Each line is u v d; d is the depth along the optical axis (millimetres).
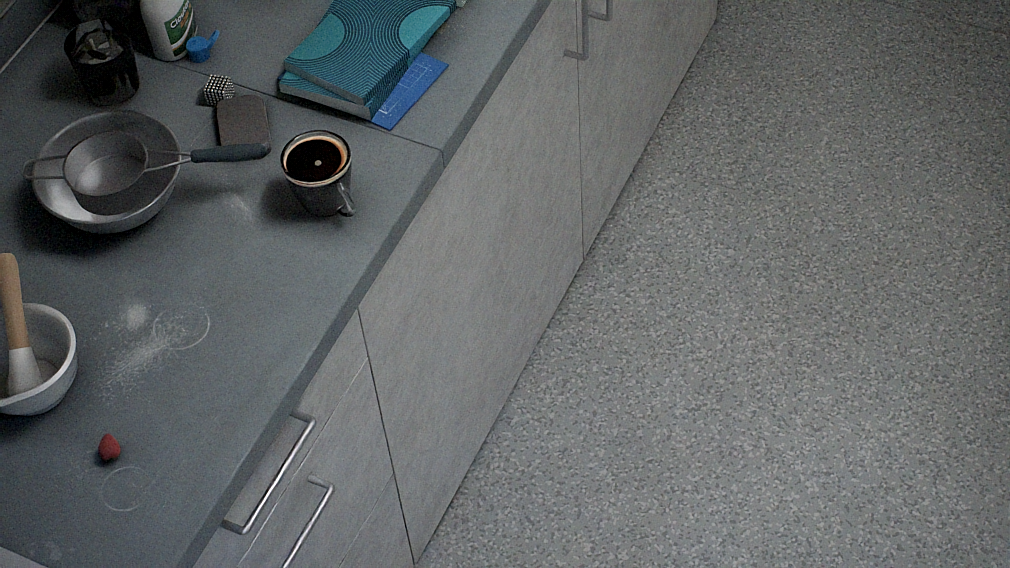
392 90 2093
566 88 2506
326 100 2061
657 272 3020
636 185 3147
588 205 2835
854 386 2845
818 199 3098
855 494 2719
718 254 3035
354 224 1971
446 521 2739
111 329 1901
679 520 2711
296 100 2100
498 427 2842
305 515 2076
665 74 3033
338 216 1980
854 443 2777
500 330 2594
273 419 1822
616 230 3085
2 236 1996
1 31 2142
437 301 2276
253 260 1948
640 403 2852
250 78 2129
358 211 1983
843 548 2662
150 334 1893
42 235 1993
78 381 1860
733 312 2955
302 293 1914
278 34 2174
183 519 1744
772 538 2681
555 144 2546
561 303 2992
